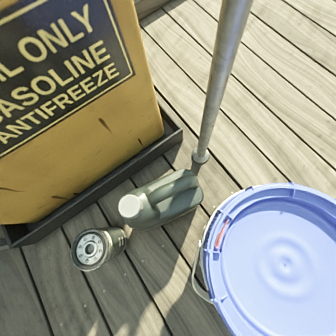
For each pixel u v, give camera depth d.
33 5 0.201
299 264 0.332
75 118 0.355
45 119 0.316
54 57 0.250
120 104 0.399
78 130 0.385
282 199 0.365
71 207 0.552
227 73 0.268
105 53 0.287
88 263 0.425
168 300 0.537
